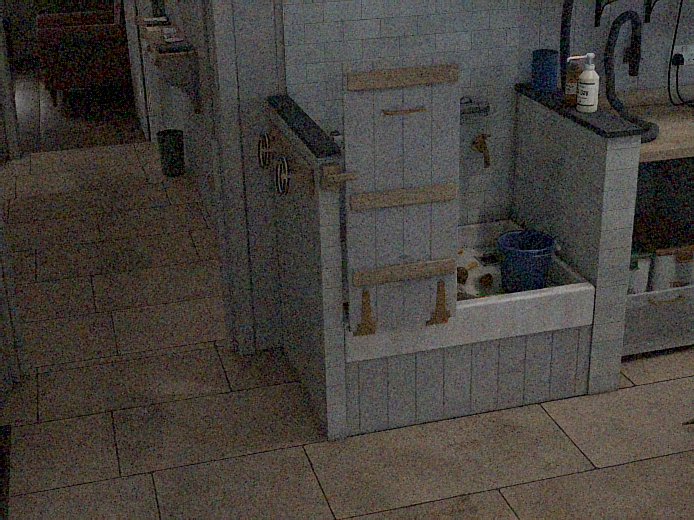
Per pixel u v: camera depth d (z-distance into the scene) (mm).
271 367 4193
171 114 7180
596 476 3440
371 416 3700
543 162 4038
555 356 3828
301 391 4008
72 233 5658
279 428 3764
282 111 3706
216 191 4039
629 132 3532
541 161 4055
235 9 3767
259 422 3806
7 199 6216
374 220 3359
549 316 3738
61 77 8176
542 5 4095
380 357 3605
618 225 3673
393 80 3181
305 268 3668
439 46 4026
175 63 5418
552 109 3877
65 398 4002
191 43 5621
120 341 4440
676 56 4320
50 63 8113
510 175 4329
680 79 4397
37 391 4060
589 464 3506
